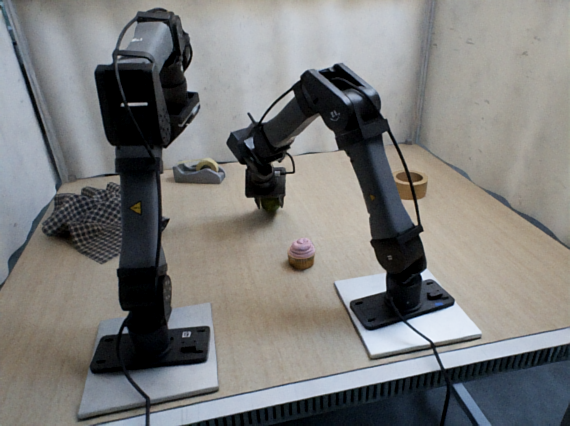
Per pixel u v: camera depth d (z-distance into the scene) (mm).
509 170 1169
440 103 1433
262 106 1439
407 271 781
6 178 1024
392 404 1678
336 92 697
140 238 671
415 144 1593
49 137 1305
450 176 1339
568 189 978
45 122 1284
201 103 1398
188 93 967
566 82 941
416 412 1645
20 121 1156
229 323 801
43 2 1173
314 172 1397
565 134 968
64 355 746
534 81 1042
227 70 1357
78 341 774
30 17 1180
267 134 884
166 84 877
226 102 1404
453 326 764
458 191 1247
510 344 742
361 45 1416
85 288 906
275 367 709
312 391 670
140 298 665
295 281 905
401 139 1616
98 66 649
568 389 1718
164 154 1431
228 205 1214
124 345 734
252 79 1388
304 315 814
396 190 747
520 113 1099
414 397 1702
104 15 1222
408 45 1451
